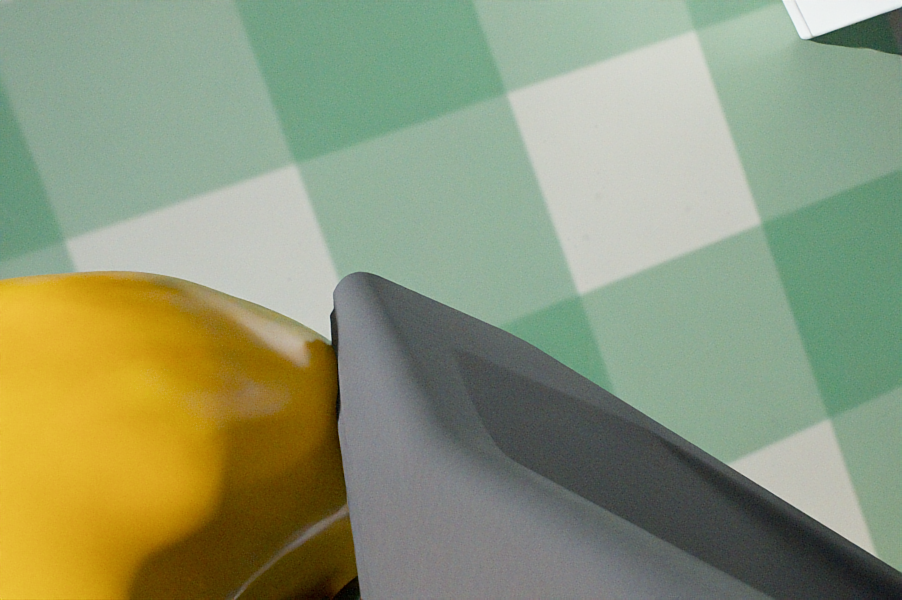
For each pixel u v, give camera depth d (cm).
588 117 39.7
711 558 6.4
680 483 7.1
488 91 38.7
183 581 6.4
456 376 6.7
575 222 39.5
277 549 6.8
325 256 37.2
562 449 6.8
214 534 6.5
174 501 6.4
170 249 35.9
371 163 37.6
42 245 34.9
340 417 7.1
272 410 6.9
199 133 36.2
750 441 41.0
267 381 7.0
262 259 36.6
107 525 6.3
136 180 35.7
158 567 6.4
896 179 42.9
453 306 38.3
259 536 6.7
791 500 41.4
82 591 6.2
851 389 42.2
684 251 40.5
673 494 6.9
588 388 8.0
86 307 7.1
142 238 35.7
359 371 6.9
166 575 6.4
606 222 39.8
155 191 35.8
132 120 35.7
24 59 34.9
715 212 40.9
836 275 42.1
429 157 38.2
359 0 37.6
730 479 7.4
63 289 7.3
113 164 35.5
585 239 39.5
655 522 6.5
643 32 40.3
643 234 40.1
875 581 7.0
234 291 36.4
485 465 5.0
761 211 41.4
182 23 36.1
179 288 7.6
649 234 40.2
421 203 38.0
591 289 39.6
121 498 6.4
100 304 7.1
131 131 35.6
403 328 7.1
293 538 6.9
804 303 41.7
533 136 39.1
